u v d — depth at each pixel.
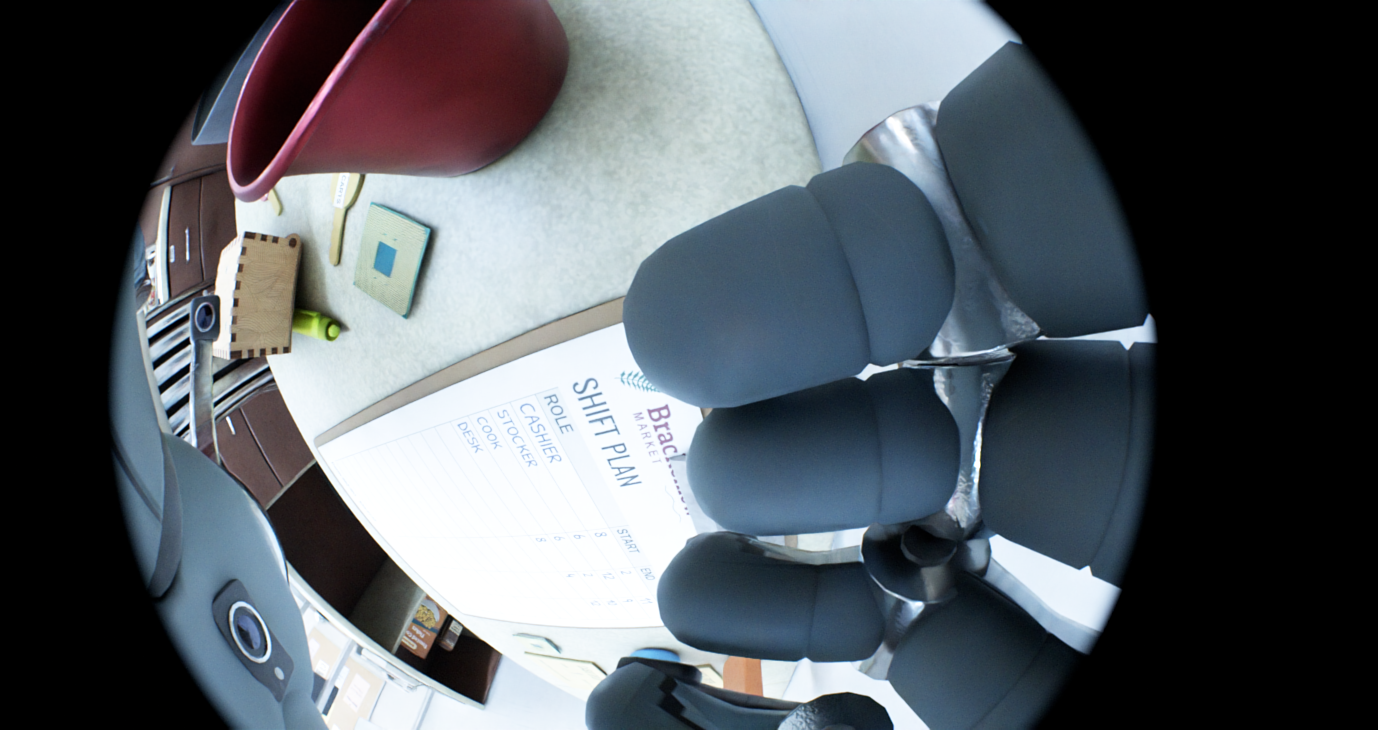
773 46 0.058
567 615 0.209
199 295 0.119
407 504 0.172
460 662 1.232
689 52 0.064
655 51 0.065
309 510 0.922
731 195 0.087
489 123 0.060
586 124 0.080
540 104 0.069
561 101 0.077
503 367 0.118
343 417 0.153
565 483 0.141
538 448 0.134
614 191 0.091
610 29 0.061
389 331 0.122
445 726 0.852
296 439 0.681
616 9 0.056
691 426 0.120
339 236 0.099
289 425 0.661
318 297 0.117
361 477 0.171
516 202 0.094
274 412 0.606
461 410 0.130
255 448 0.509
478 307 0.113
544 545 0.166
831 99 0.059
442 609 1.199
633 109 0.077
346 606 0.911
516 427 0.130
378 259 0.101
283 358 0.141
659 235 0.096
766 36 0.056
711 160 0.083
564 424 0.126
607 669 0.287
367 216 0.093
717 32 0.058
